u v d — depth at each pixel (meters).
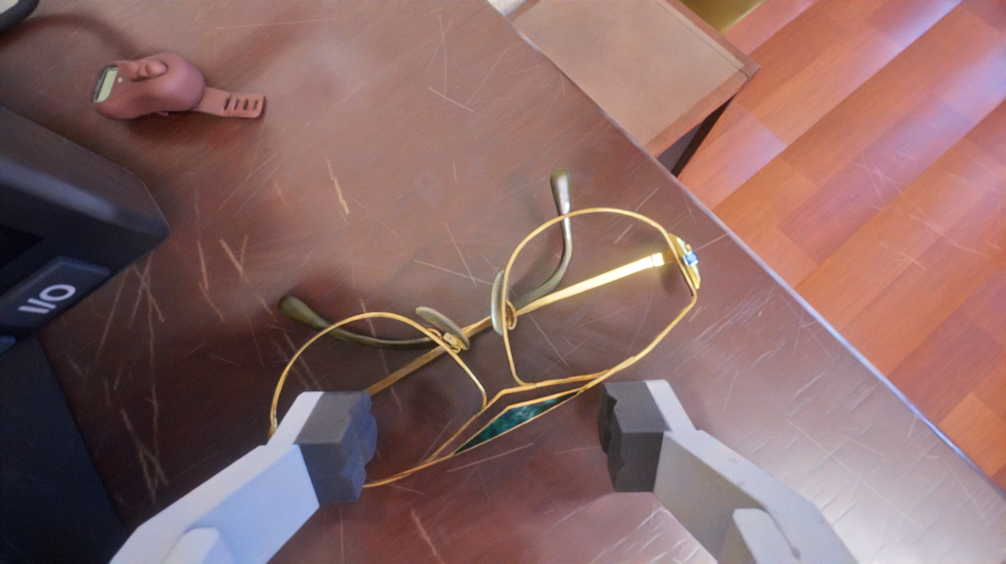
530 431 0.128
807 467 0.120
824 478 0.119
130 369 0.143
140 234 0.096
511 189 0.150
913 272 0.728
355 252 0.148
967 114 0.794
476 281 0.142
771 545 0.057
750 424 0.124
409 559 0.122
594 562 0.118
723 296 0.134
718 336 0.131
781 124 0.818
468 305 0.140
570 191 0.127
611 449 0.088
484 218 0.148
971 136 0.782
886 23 0.858
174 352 0.144
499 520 0.123
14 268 0.083
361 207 0.153
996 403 0.666
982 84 0.808
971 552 0.112
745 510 0.062
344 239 0.150
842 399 0.124
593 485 0.123
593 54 0.350
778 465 0.121
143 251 0.100
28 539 0.108
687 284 0.129
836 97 0.824
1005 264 0.719
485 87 0.162
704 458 0.072
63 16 0.189
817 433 0.122
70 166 0.084
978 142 0.778
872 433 0.121
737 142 0.816
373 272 0.146
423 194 0.152
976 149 0.775
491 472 0.126
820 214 0.767
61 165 0.082
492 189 0.150
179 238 0.155
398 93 0.164
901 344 0.699
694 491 0.075
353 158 0.158
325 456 0.080
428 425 0.131
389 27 0.173
